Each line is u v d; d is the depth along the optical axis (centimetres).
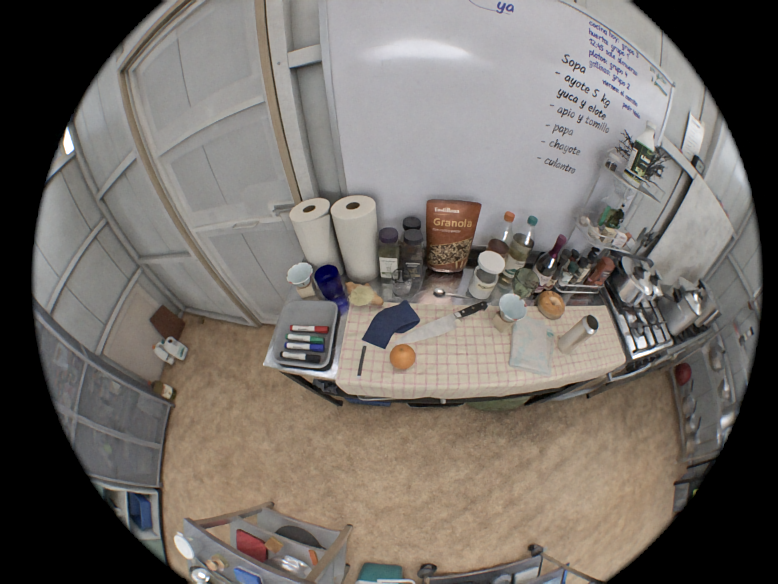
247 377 135.8
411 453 108.3
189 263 109.9
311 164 63.3
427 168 59.1
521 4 15.4
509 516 70.7
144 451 51.4
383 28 27.5
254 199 77.2
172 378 122.0
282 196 76.9
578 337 50.1
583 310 68.0
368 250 68.7
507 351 60.9
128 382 66.0
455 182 61.8
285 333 65.6
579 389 87.7
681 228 46.6
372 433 117.1
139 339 103.1
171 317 145.3
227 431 105.3
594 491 62.2
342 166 59.3
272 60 31.8
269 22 21.5
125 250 90.5
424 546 63.5
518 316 60.3
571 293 73.7
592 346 57.9
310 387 83.4
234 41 25.3
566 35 18.0
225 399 121.4
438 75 37.3
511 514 71.4
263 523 56.6
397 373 58.2
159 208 71.6
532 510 69.5
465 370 58.1
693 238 45.9
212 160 59.9
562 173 52.1
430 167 58.7
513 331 64.0
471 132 48.7
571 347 53.8
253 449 100.9
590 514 49.2
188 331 156.6
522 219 68.9
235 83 38.2
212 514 54.2
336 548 45.1
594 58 19.5
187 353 141.3
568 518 55.0
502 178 58.3
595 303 69.7
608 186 49.8
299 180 64.4
